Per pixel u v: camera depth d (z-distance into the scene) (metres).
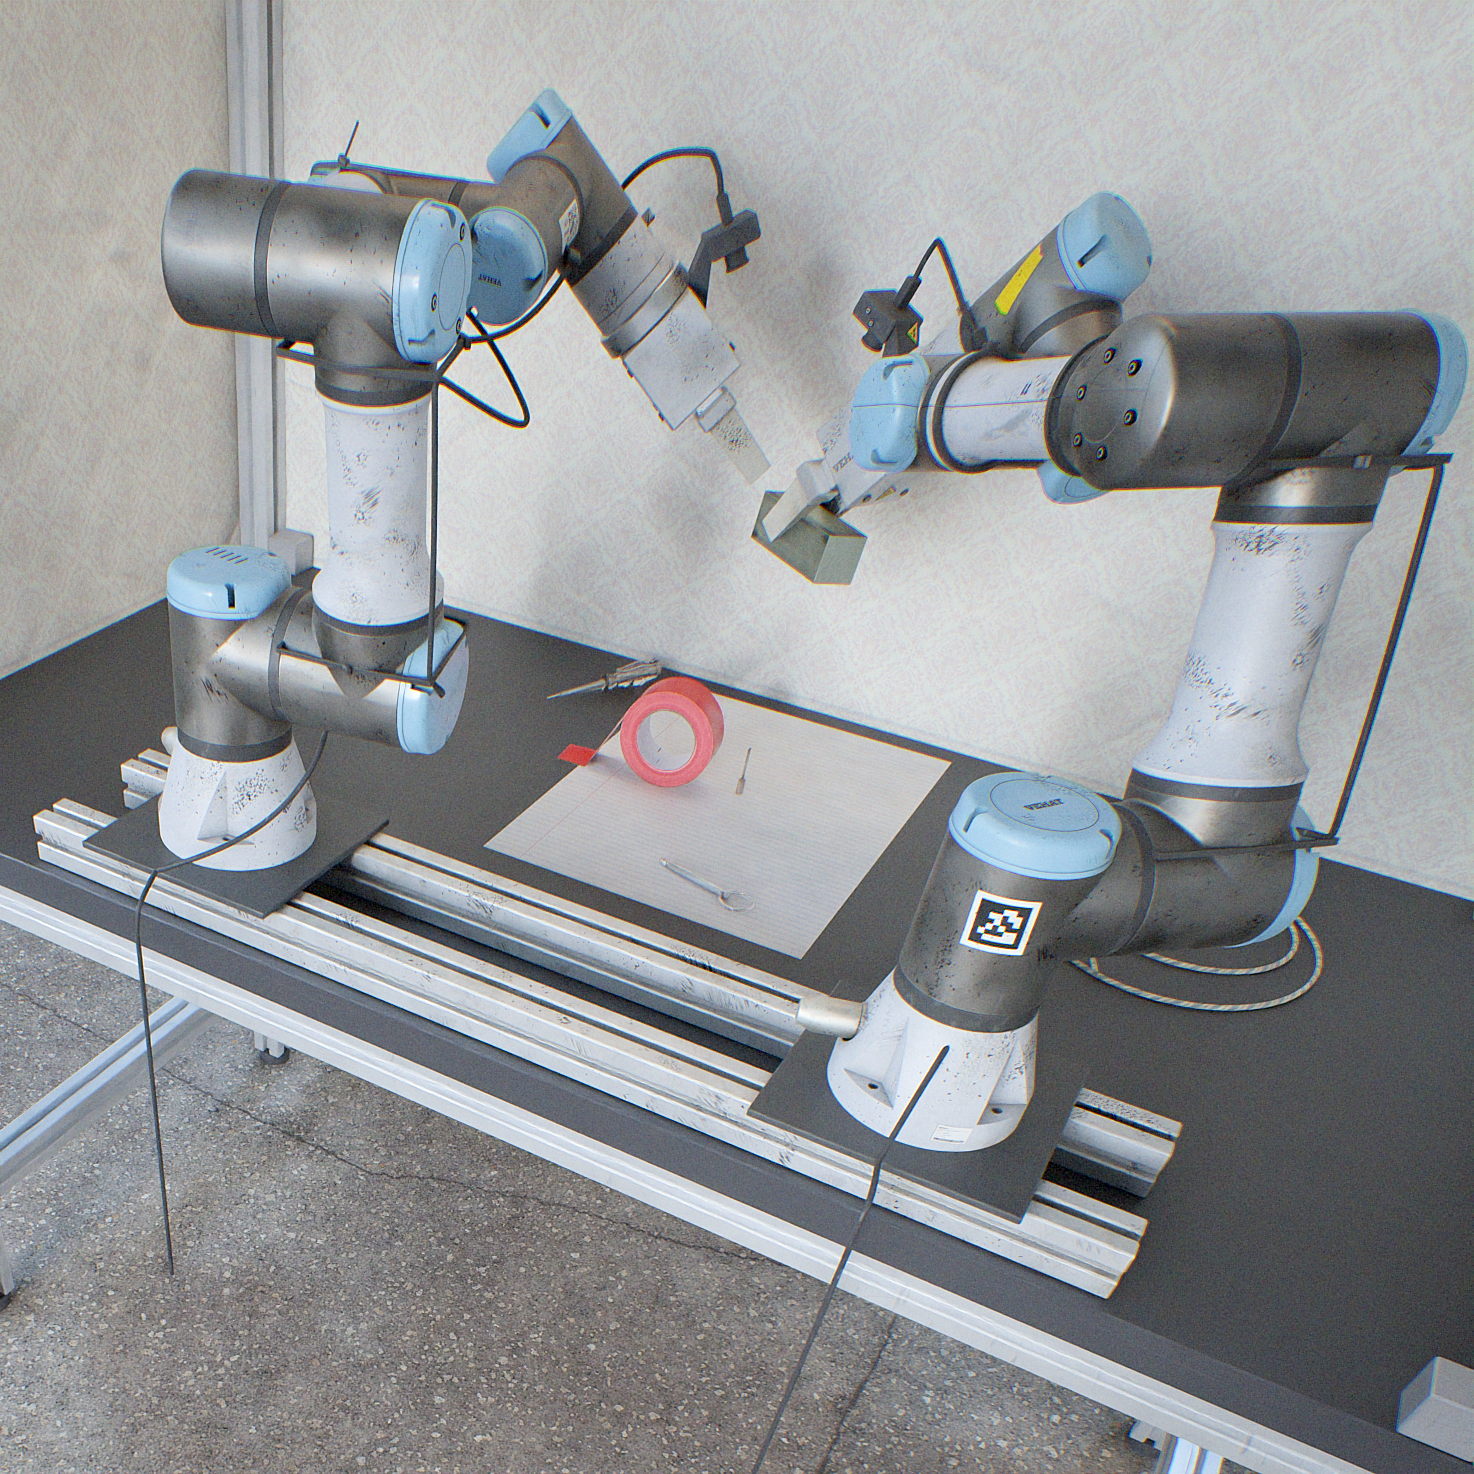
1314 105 0.974
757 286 1.223
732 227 0.960
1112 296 0.862
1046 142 1.062
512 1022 0.987
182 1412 1.689
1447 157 0.954
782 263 1.203
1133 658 1.238
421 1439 1.674
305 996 1.072
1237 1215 0.917
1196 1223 0.910
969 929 0.795
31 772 1.271
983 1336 0.924
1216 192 1.028
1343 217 0.999
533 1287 1.855
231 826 1.069
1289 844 0.783
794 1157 0.923
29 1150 1.692
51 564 1.396
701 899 1.163
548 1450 1.670
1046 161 1.069
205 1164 1.998
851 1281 0.958
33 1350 1.748
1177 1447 1.428
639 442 1.357
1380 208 0.987
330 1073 2.153
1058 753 1.320
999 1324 0.924
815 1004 0.896
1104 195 0.849
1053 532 1.214
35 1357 1.740
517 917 1.068
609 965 1.056
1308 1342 0.841
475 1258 1.888
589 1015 0.977
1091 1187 0.931
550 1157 1.046
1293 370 0.659
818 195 1.160
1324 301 1.031
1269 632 0.734
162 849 1.098
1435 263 0.988
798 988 1.009
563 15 1.181
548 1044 0.990
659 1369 1.764
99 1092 1.767
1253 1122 0.985
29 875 1.168
